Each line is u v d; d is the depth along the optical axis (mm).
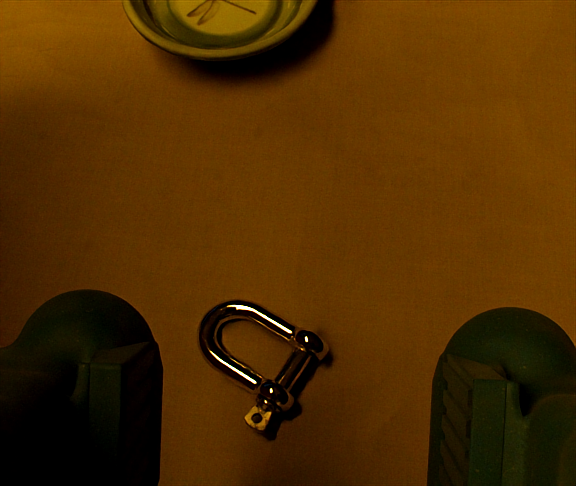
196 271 301
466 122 334
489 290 297
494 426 117
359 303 295
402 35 357
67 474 117
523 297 296
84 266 302
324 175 321
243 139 330
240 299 288
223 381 280
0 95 341
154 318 292
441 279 299
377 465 266
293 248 306
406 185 319
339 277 300
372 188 318
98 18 363
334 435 271
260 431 264
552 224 310
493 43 355
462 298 296
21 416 99
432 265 302
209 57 321
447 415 143
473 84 344
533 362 133
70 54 352
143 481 142
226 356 276
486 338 139
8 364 127
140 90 342
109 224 311
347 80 345
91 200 316
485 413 117
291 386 270
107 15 364
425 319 292
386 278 300
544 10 366
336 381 281
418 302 295
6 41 357
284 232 309
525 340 136
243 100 340
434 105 338
